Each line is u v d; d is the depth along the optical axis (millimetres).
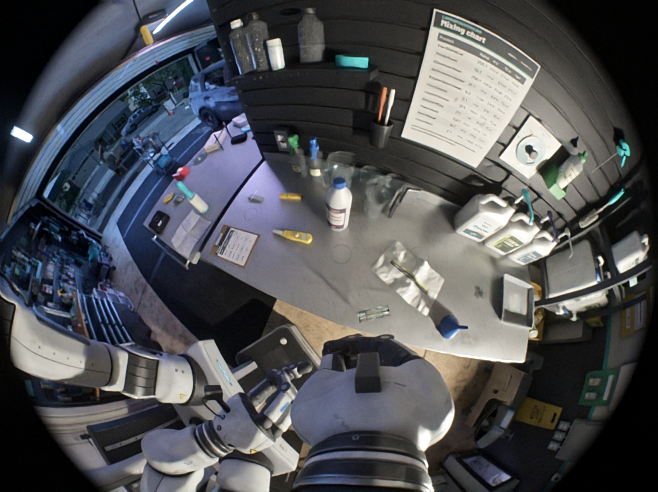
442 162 488
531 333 527
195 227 703
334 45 262
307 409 72
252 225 664
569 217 237
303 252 608
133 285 1466
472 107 262
